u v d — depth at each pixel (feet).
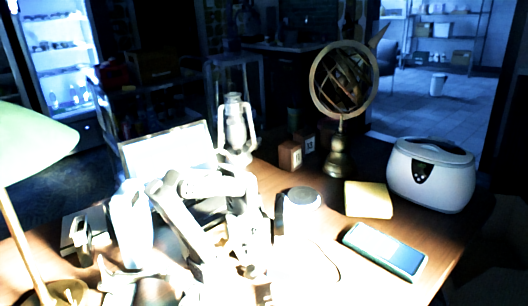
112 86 6.786
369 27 10.222
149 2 15.826
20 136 1.336
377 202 2.381
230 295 1.860
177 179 1.304
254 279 1.941
